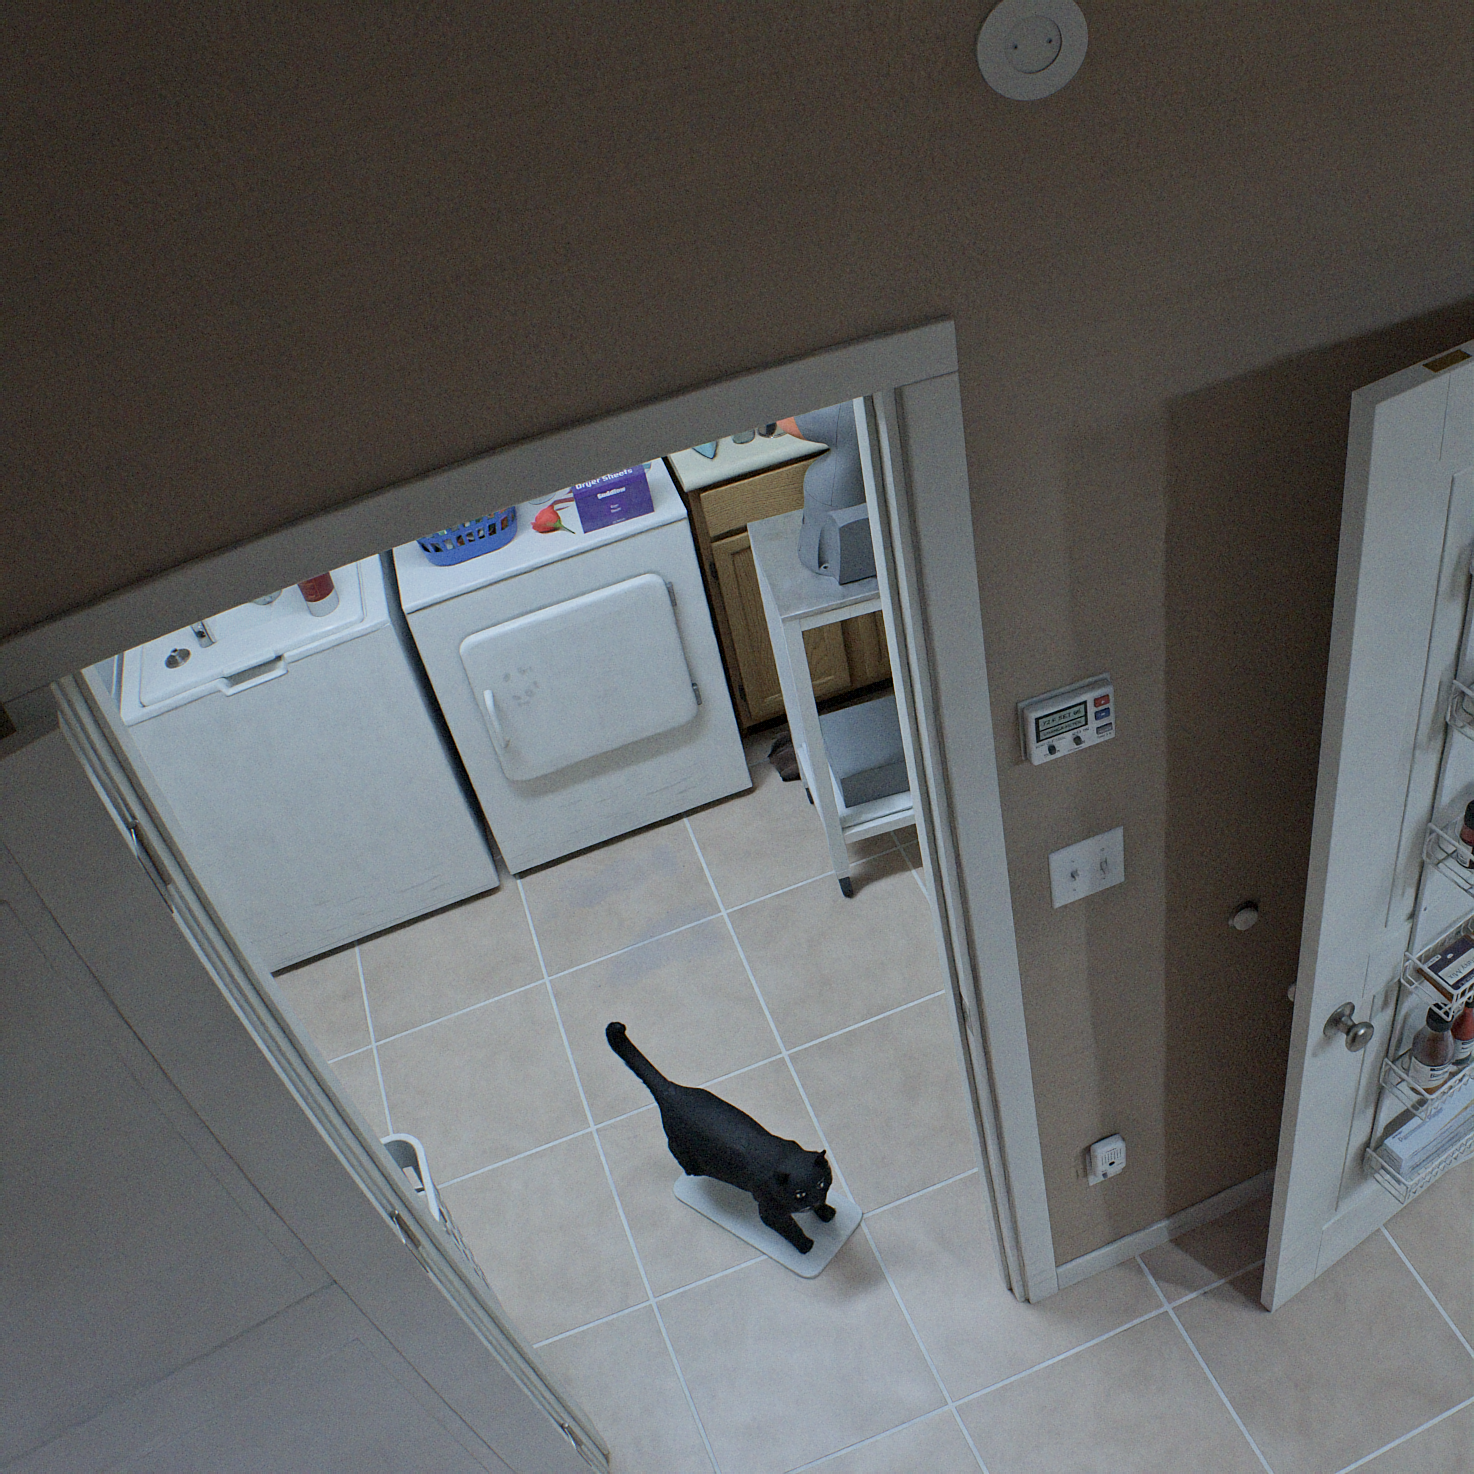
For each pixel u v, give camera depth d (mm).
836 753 3621
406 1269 1889
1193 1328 2927
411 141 1117
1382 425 1535
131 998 1382
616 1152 3191
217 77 987
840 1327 2916
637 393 1389
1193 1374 2856
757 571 3404
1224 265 1627
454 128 1130
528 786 3580
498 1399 2184
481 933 3626
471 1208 3070
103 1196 1478
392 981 3509
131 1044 1416
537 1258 2993
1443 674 1922
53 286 1011
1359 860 2047
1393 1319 2936
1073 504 1748
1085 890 2205
